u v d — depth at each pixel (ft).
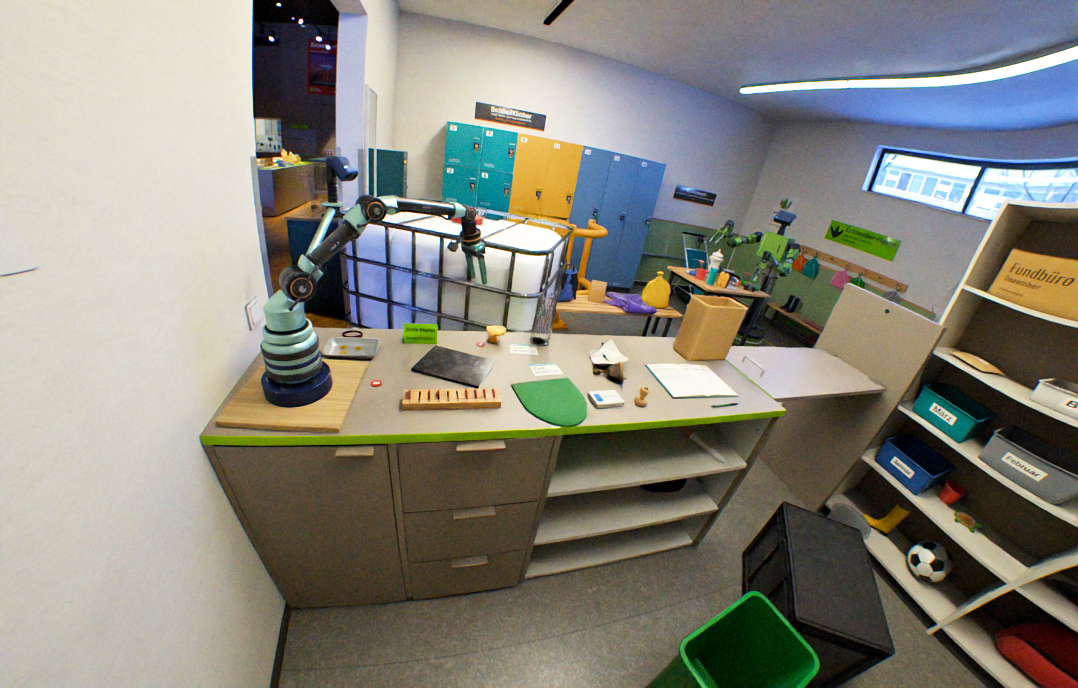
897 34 5.768
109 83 1.318
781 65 9.671
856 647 3.144
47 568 1.126
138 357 1.732
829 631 3.191
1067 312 3.308
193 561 2.103
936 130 9.674
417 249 5.994
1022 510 4.068
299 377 2.737
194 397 2.322
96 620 1.287
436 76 12.280
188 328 2.248
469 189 13.168
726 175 17.225
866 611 3.389
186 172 2.054
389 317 6.572
